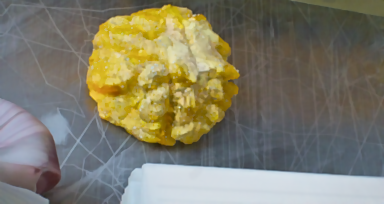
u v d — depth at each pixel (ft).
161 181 0.421
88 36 0.748
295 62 0.823
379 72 0.859
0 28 0.718
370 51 0.869
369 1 0.864
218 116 0.714
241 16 0.828
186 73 0.663
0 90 0.688
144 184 0.418
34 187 0.500
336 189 0.459
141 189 0.423
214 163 0.728
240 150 0.745
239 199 0.433
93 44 0.711
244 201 0.433
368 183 0.469
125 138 0.708
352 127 0.807
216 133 0.745
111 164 0.691
